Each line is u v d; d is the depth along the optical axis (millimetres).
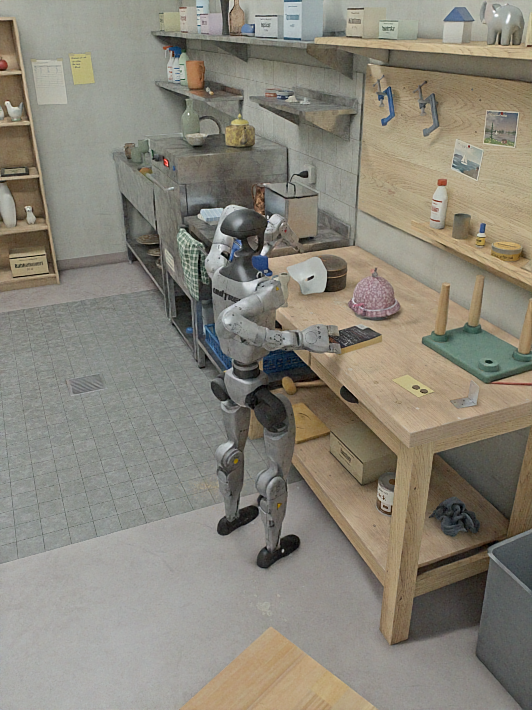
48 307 4611
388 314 2267
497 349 2026
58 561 2462
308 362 2344
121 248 5393
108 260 5393
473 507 2352
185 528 2616
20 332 4249
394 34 2176
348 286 2573
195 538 2565
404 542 1915
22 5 4401
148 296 4779
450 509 2300
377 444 2514
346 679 2017
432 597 2298
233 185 3482
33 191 4928
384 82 2556
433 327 2231
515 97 1946
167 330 4261
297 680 998
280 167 3543
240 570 2416
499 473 2375
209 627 2192
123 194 5141
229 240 2125
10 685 2007
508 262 1995
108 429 3246
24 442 3151
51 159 4888
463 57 2147
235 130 3477
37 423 3298
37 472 2943
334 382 2169
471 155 2169
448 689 1985
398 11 2421
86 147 4948
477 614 2232
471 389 1795
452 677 2021
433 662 2068
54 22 4515
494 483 2413
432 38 2273
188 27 4159
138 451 3080
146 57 4840
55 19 4510
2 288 4869
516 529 2178
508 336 2165
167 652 2107
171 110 5074
